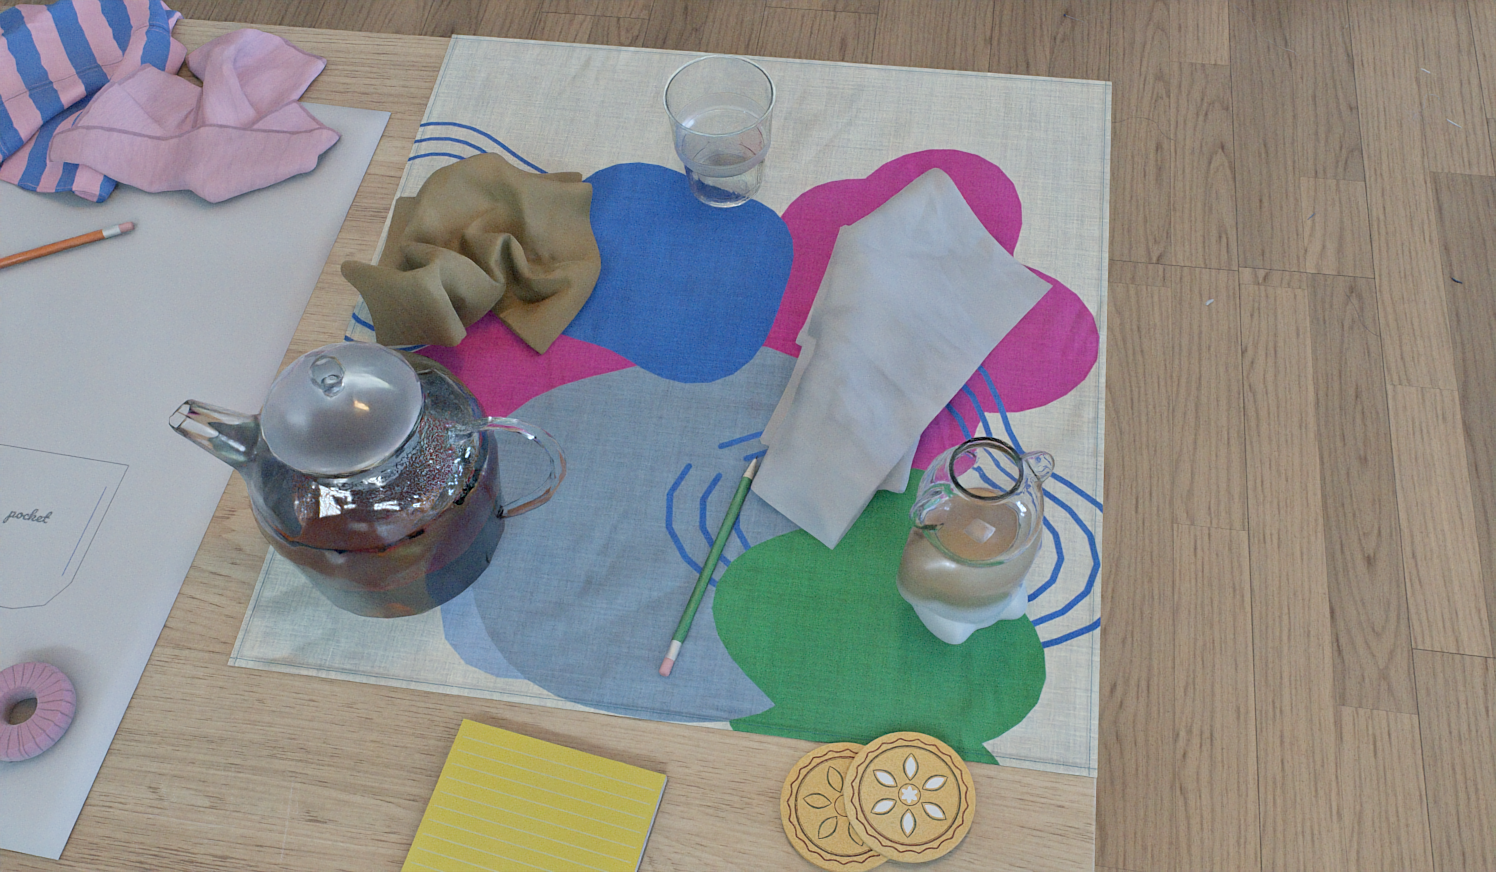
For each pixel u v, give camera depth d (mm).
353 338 1056
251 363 1050
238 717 906
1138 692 1830
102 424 1028
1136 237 2215
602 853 841
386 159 1150
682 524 961
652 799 856
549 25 2528
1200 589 1900
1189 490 1979
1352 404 2038
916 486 967
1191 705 1817
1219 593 1896
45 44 1211
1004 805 852
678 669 907
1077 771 859
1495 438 1998
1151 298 2153
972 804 845
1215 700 1819
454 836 850
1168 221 2228
